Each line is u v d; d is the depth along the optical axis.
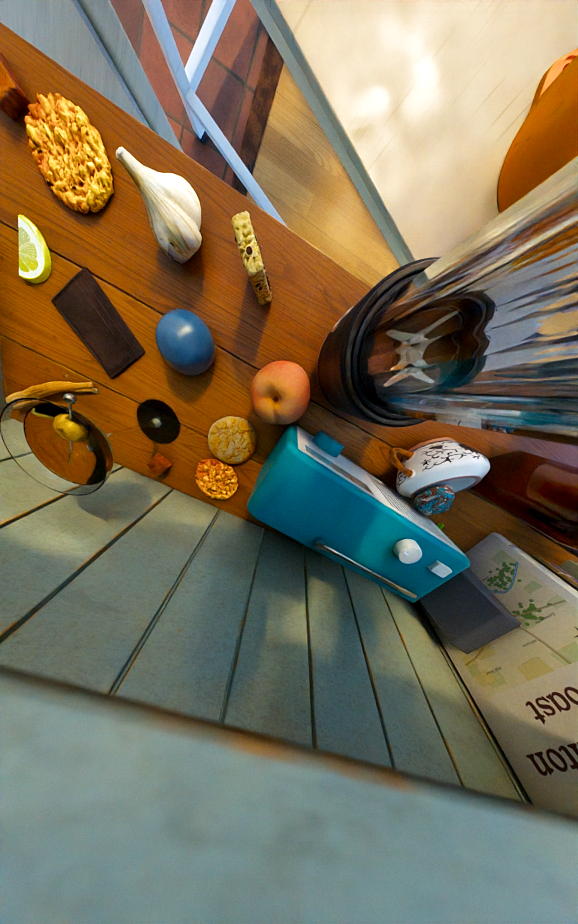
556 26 0.258
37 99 0.201
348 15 0.262
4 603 0.181
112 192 0.230
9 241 0.254
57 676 0.163
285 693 0.223
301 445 0.225
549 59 0.268
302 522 0.230
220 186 0.225
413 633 0.388
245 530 0.400
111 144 0.216
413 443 0.336
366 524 0.226
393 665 0.313
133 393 0.325
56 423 0.178
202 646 0.222
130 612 0.217
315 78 0.284
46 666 0.165
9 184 0.233
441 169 0.312
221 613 0.258
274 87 0.652
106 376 0.316
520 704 0.284
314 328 0.276
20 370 0.319
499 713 0.297
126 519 0.300
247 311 0.272
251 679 0.219
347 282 0.254
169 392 0.321
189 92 0.588
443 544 0.238
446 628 0.367
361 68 0.278
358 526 0.228
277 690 0.222
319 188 0.740
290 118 0.678
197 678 0.200
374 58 0.274
